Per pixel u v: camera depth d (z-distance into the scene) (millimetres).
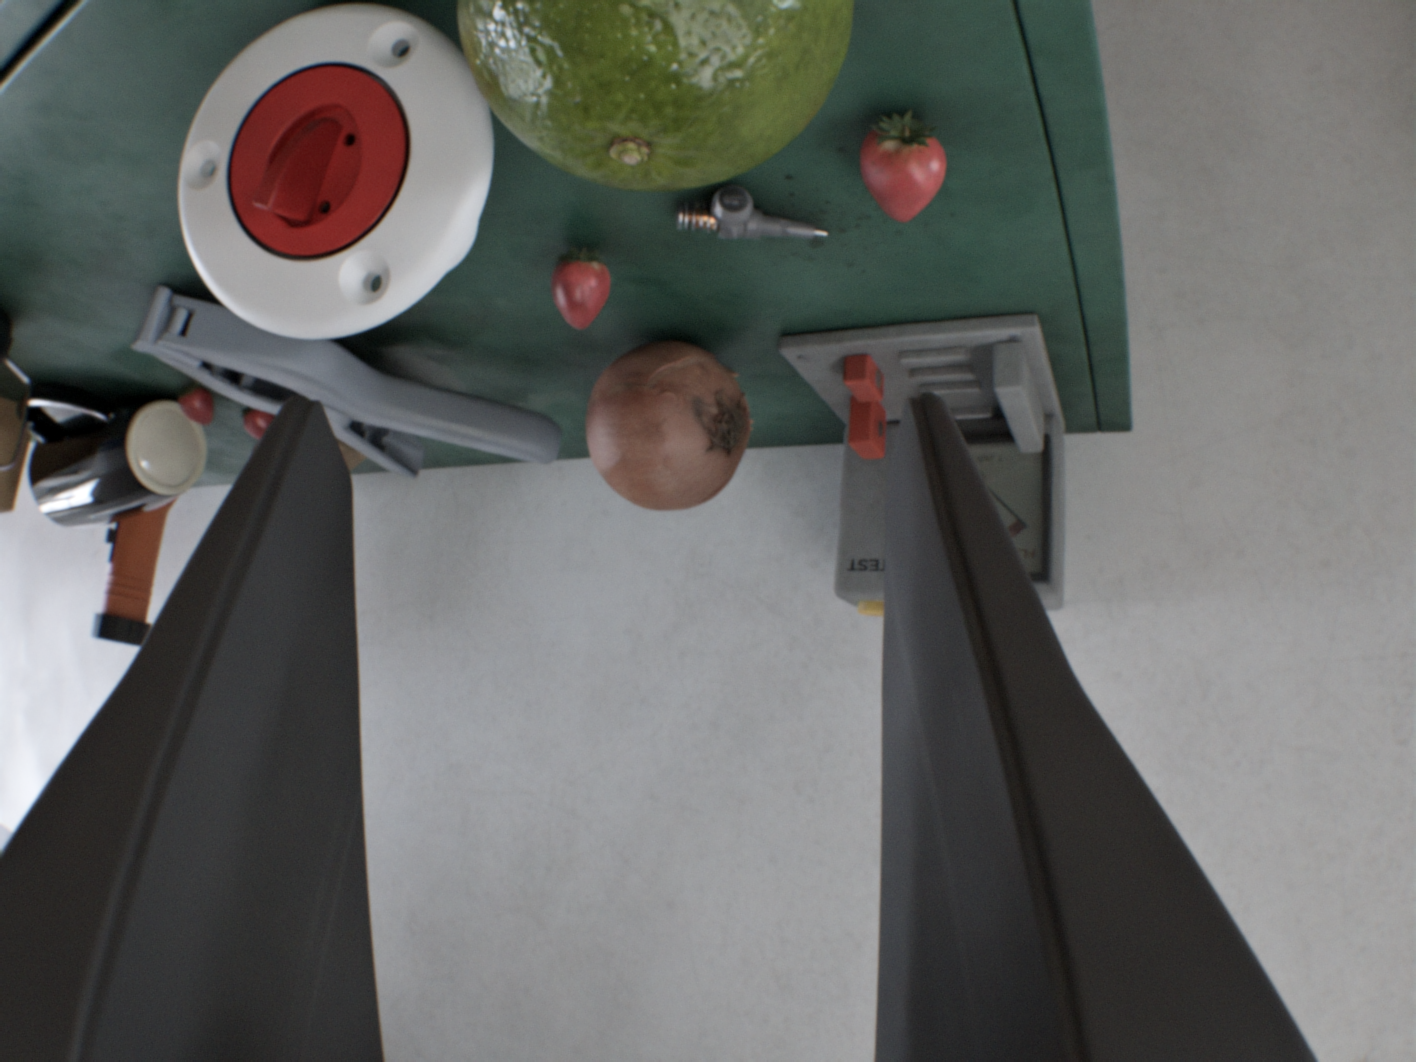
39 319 410
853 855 443
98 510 533
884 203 230
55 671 908
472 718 581
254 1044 57
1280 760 357
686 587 530
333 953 73
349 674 79
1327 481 375
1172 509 411
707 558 528
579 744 537
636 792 511
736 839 475
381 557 661
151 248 329
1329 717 350
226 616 57
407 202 194
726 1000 452
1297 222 407
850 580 424
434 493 650
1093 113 209
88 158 261
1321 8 419
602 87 129
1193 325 425
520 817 544
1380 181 387
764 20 124
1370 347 376
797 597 495
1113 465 430
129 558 653
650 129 137
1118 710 400
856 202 269
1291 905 336
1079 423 427
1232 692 376
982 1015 53
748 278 327
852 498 434
